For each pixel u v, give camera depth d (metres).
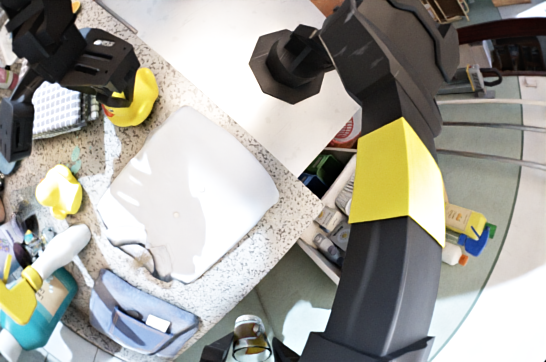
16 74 0.129
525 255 0.207
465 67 1.347
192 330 0.321
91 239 0.257
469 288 0.346
